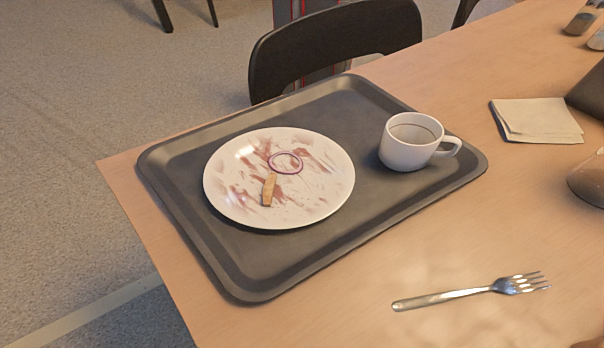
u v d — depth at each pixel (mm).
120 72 1933
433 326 479
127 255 1286
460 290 496
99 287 1220
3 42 2071
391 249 543
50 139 1632
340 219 572
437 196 578
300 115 724
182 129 1673
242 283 497
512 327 481
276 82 902
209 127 677
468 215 581
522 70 812
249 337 470
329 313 487
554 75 799
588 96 703
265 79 866
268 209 574
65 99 1796
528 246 549
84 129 1671
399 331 475
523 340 473
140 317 1161
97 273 1249
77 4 2336
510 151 665
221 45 2099
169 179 621
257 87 854
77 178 1497
